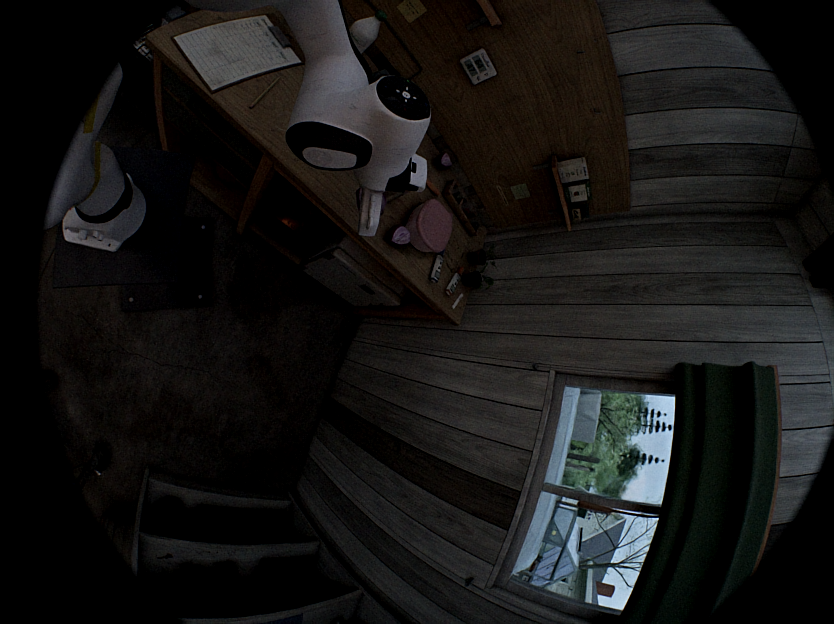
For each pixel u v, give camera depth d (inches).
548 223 41.94
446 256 36.40
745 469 8.26
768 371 10.73
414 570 22.02
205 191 26.77
